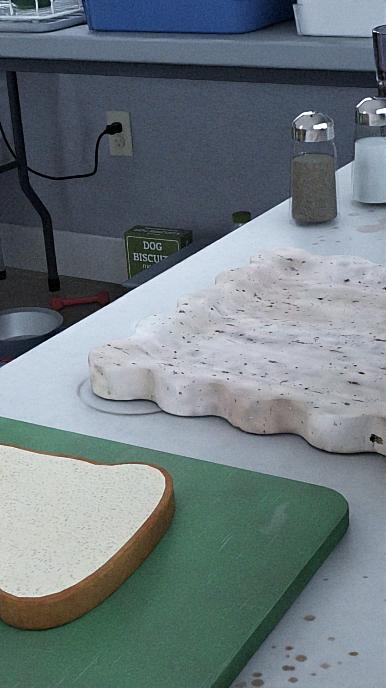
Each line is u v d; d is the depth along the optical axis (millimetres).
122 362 620
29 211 3078
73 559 441
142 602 435
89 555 443
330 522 479
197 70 1957
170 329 664
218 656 402
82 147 2904
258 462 552
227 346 651
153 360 621
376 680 402
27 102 2943
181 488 512
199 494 506
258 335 664
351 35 1798
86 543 451
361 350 635
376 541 483
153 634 416
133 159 2835
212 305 698
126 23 2003
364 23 1776
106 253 2974
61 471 506
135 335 655
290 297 718
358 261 751
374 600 445
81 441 560
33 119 2954
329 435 551
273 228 899
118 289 2955
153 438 582
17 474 506
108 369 616
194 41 1892
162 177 2809
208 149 2710
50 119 2924
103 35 1991
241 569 451
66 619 423
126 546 447
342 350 637
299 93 2533
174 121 2731
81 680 395
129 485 491
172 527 482
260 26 1942
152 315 683
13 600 419
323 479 534
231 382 589
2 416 616
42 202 3042
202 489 510
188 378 596
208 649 406
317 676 406
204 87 2654
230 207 2738
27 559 443
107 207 2934
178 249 2634
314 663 413
